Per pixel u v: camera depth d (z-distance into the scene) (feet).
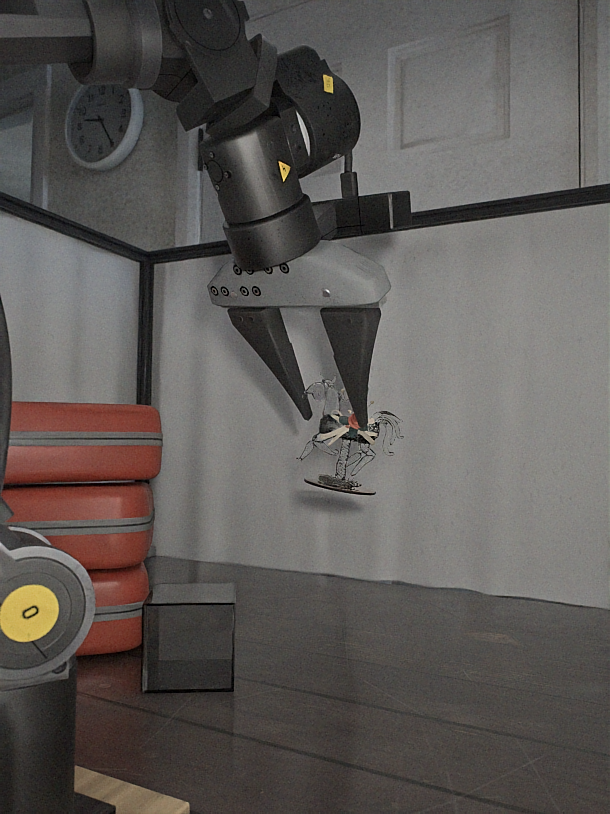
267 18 4.666
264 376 3.535
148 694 1.760
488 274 3.020
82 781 1.232
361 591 2.962
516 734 1.550
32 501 1.959
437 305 3.117
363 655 2.096
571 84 3.662
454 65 4.001
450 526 3.065
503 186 3.819
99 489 2.015
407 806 1.241
